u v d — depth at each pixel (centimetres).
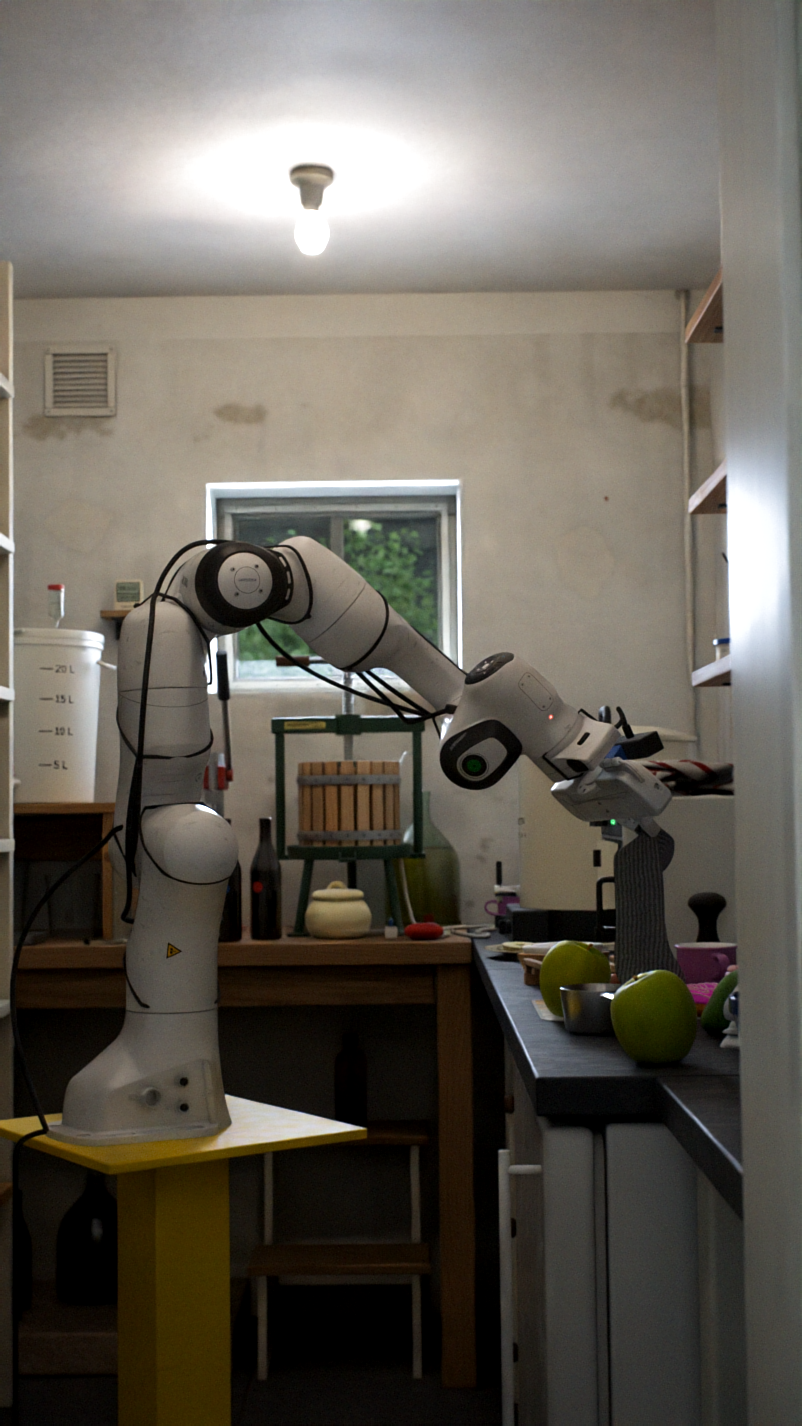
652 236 388.5
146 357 429.4
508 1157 185.7
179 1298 211.0
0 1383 354.7
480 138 330.5
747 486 116.5
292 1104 419.4
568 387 427.9
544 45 290.4
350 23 281.4
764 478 111.0
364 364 428.9
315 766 388.6
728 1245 172.6
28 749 384.4
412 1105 419.2
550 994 227.8
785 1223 107.6
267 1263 373.2
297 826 422.9
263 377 429.0
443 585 444.9
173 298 429.9
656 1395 180.2
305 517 446.7
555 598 425.5
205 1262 213.3
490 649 424.8
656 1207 181.2
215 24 281.3
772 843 110.0
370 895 421.9
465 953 364.1
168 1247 210.5
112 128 323.4
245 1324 402.6
